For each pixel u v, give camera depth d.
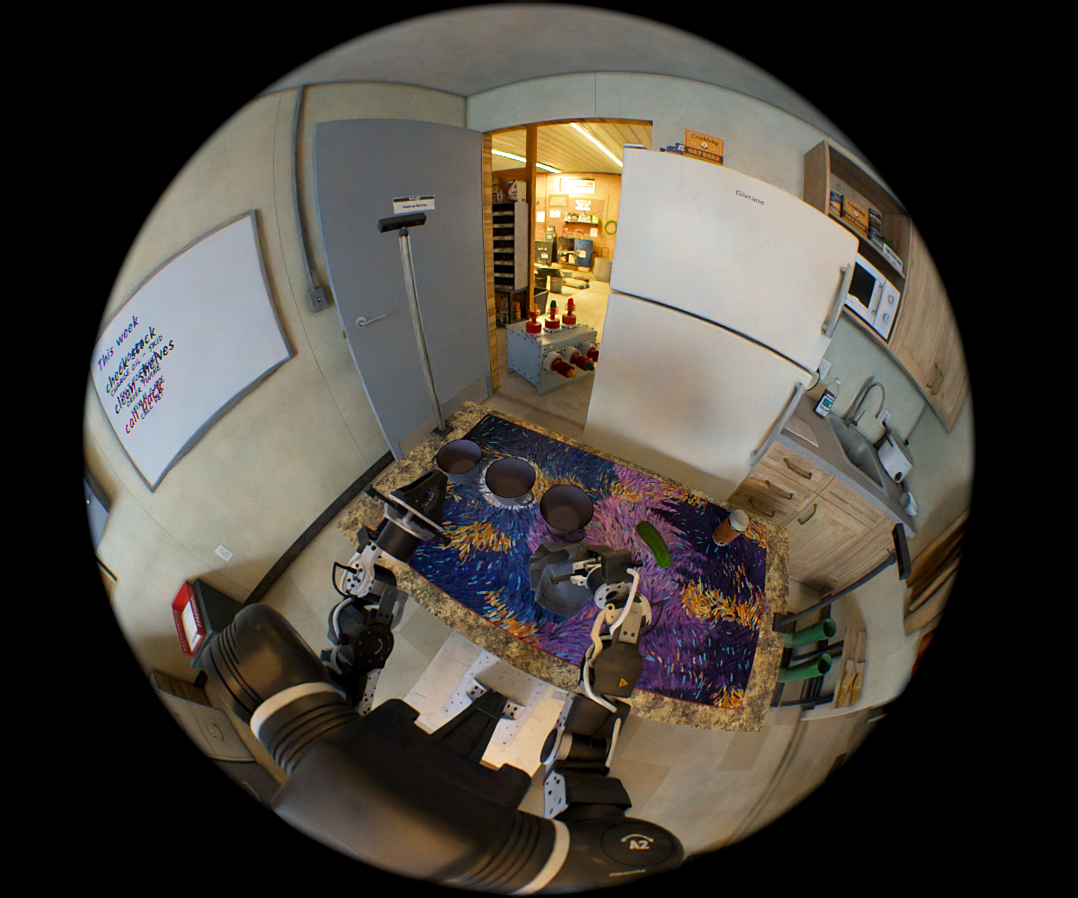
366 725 0.088
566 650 0.494
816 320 0.386
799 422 0.748
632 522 0.725
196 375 0.466
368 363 1.173
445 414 1.878
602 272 5.819
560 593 0.580
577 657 0.481
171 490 0.416
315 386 1.073
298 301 0.801
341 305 0.901
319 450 1.219
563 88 0.489
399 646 0.976
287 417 0.981
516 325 2.269
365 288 0.961
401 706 0.148
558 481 0.826
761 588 0.537
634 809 0.339
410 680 0.865
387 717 0.115
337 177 0.512
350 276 0.864
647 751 0.602
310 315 0.889
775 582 0.540
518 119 0.731
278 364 0.833
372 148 0.519
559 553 0.602
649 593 0.579
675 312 0.646
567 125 2.128
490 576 0.619
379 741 0.079
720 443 0.809
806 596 0.975
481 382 2.095
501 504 0.766
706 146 0.351
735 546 0.645
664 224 0.493
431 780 0.064
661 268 0.584
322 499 1.324
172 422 0.393
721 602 0.535
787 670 0.616
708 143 0.337
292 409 0.994
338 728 0.076
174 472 0.432
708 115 0.325
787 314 0.441
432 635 1.038
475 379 2.014
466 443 0.840
